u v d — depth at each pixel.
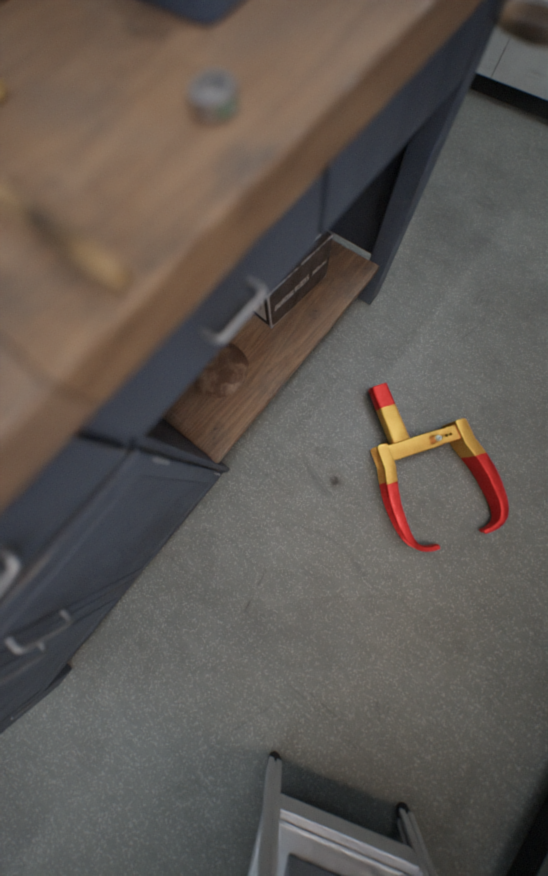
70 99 0.258
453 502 0.907
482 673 0.797
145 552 0.718
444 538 0.884
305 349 0.862
